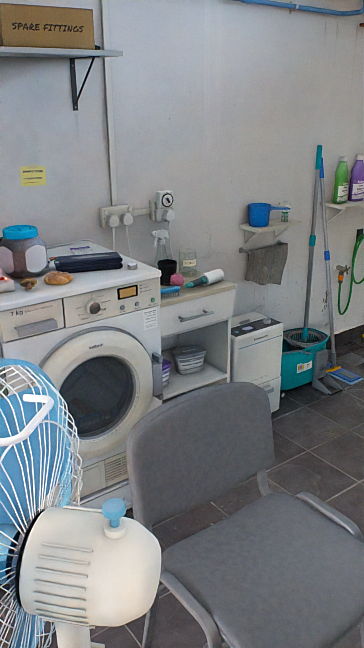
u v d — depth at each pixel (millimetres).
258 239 3193
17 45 1959
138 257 2763
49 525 624
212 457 1654
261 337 2812
